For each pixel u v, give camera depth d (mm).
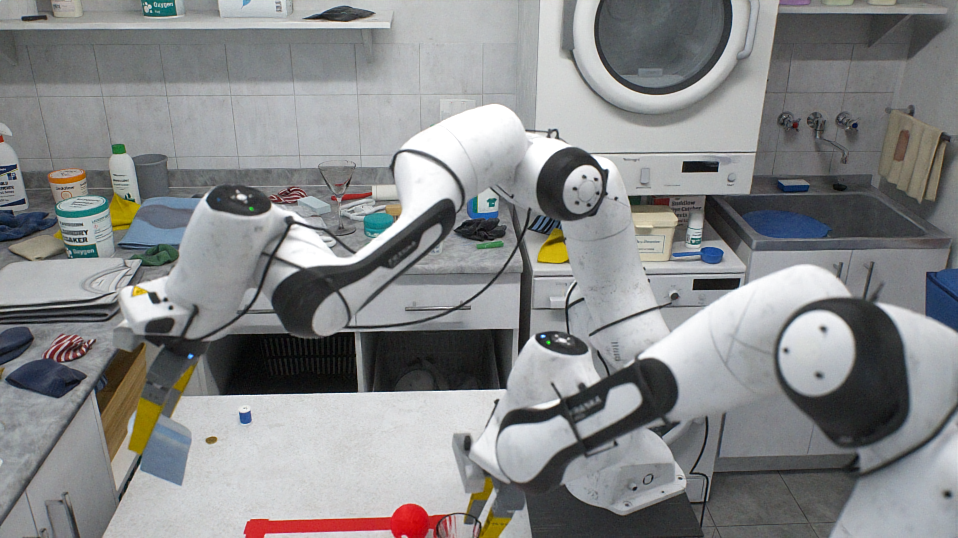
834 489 2673
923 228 2435
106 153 2613
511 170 1127
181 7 2299
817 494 2650
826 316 632
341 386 2711
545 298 2248
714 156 2158
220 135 2609
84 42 2469
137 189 2433
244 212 891
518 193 1140
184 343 963
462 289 2181
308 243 958
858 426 616
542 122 2099
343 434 1699
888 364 603
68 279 1923
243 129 2605
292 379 2639
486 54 2547
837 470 2763
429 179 1015
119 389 1918
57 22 2203
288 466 1602
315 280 911
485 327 2233
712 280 2252
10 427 1454
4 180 2403
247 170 2649
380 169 2672
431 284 2169
